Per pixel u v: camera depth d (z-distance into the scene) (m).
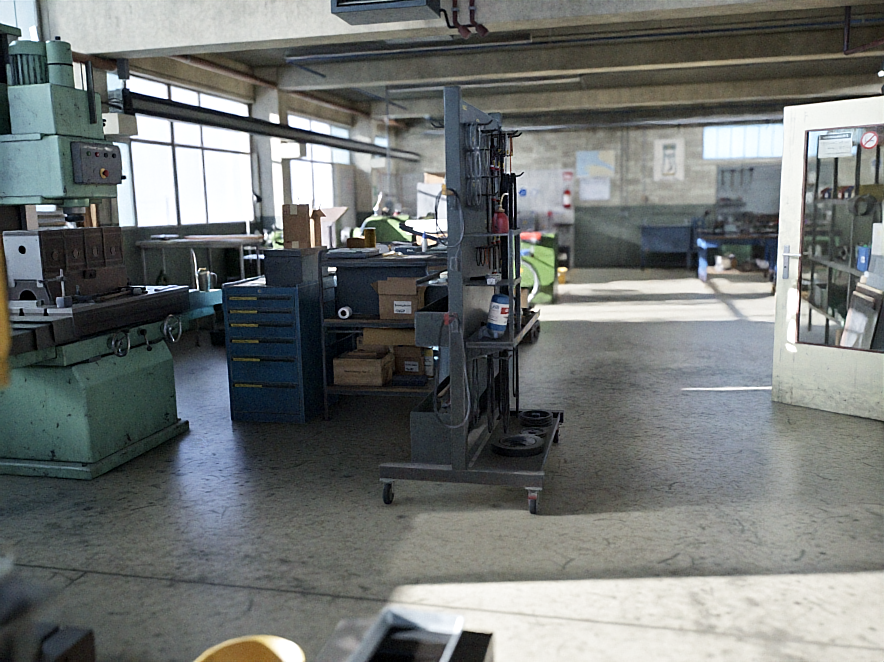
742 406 5.513
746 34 9.546
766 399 5.688
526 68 10.191
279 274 5.312
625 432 4.961
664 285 13.320
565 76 12.191
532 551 3.303
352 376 5.362
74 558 3.337
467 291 3.786
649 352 7.531
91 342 4.291
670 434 4.897
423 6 5.823
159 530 3.608
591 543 3.367
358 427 5.210
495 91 13.965
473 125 3.660
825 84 13.038
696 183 16.358
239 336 5.338
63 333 4.027
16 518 3.789
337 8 5.936
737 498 3.832
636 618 2.756
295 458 4.597
